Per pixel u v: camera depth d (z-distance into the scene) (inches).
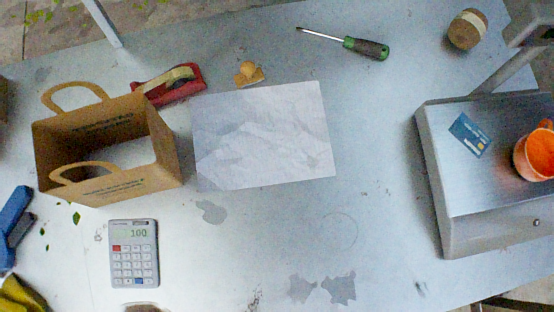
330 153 35.29
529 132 29.64
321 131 35.71
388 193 34.65
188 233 33.60
